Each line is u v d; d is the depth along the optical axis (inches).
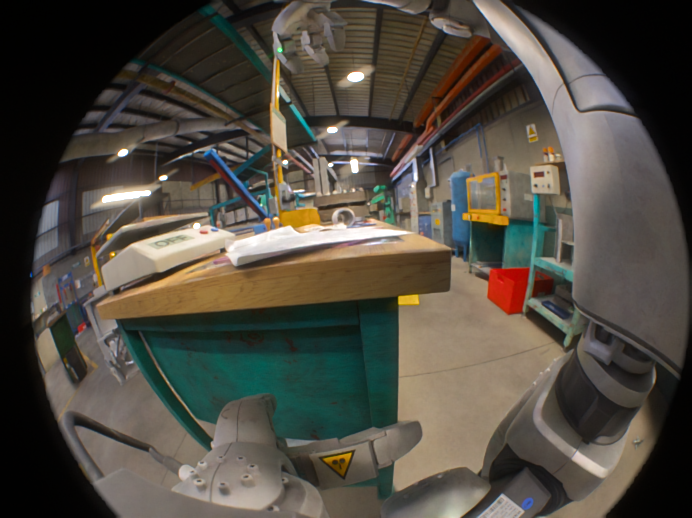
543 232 65.69
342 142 311.49
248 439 3.02
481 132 89.51
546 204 60.56
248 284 6.21
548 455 2.34
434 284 6.23
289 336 10.46
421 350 51.72
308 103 162.57
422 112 155.40
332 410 12.89
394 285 6.24
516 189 58.76
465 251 127.93
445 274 6.10
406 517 3.31
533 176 39.54
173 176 236.31
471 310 67.79
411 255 5.88
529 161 61.49
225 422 3.36
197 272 7.38
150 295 6.35
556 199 53.32
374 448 3.95
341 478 3.27
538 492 2.00
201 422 30.33
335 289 6.29
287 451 3.57
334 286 6.25
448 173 157.80
